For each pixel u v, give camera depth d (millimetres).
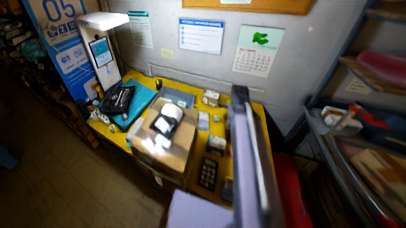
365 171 510
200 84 1371
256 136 342
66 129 1714
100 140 1301
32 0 738
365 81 522
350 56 670
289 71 922
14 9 761
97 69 1123
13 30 1116
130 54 1671
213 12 994
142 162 582
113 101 1117
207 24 1050
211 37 1083
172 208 335
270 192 251
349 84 762
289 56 880
